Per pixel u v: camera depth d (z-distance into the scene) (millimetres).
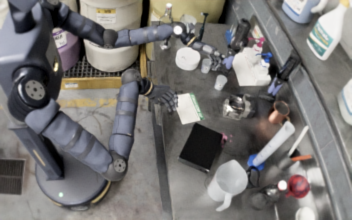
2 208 1542
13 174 1714
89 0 1648
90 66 2248
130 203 1779
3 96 833
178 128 1145
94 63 2174
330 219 905
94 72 2208
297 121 1189
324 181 982
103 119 2130
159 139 1852
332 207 915
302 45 819
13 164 1778
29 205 1613
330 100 691
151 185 1882
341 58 830
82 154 707
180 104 1216
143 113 2224
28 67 656
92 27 1019
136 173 1917
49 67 787
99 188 1551
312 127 1108
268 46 1430
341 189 892
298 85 1210
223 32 1579
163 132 1123
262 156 1016
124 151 793
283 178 1078
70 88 2225
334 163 949
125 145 800
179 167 1043
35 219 1566
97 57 2091
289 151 1076
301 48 807
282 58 1338
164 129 1132
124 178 1879
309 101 1128
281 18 893
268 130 1212
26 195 1649
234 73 1388
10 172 1716
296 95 1230
